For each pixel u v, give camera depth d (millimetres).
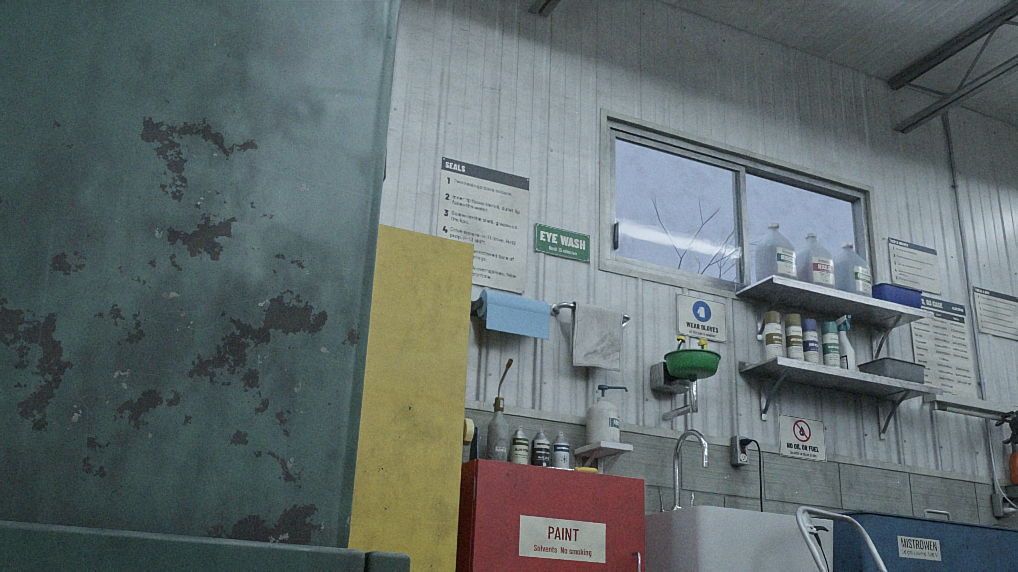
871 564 3338
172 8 462
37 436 382
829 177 4698
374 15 510
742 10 4612
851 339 4435
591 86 4234
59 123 423
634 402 3839
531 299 3649
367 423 2846
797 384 4225
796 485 4048
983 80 4557
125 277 415
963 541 3549
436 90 3888
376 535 2757
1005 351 4871
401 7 3938
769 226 4226
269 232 449
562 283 3864
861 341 4467
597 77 4271
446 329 3048
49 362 392
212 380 417
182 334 418
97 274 410
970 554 3544
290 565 389
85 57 437
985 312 4881
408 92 3826
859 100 4979
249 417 419
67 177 417
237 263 438
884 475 4271
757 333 4202
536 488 3014
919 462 4392
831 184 4727
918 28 4690
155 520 391
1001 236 5135
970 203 5101
